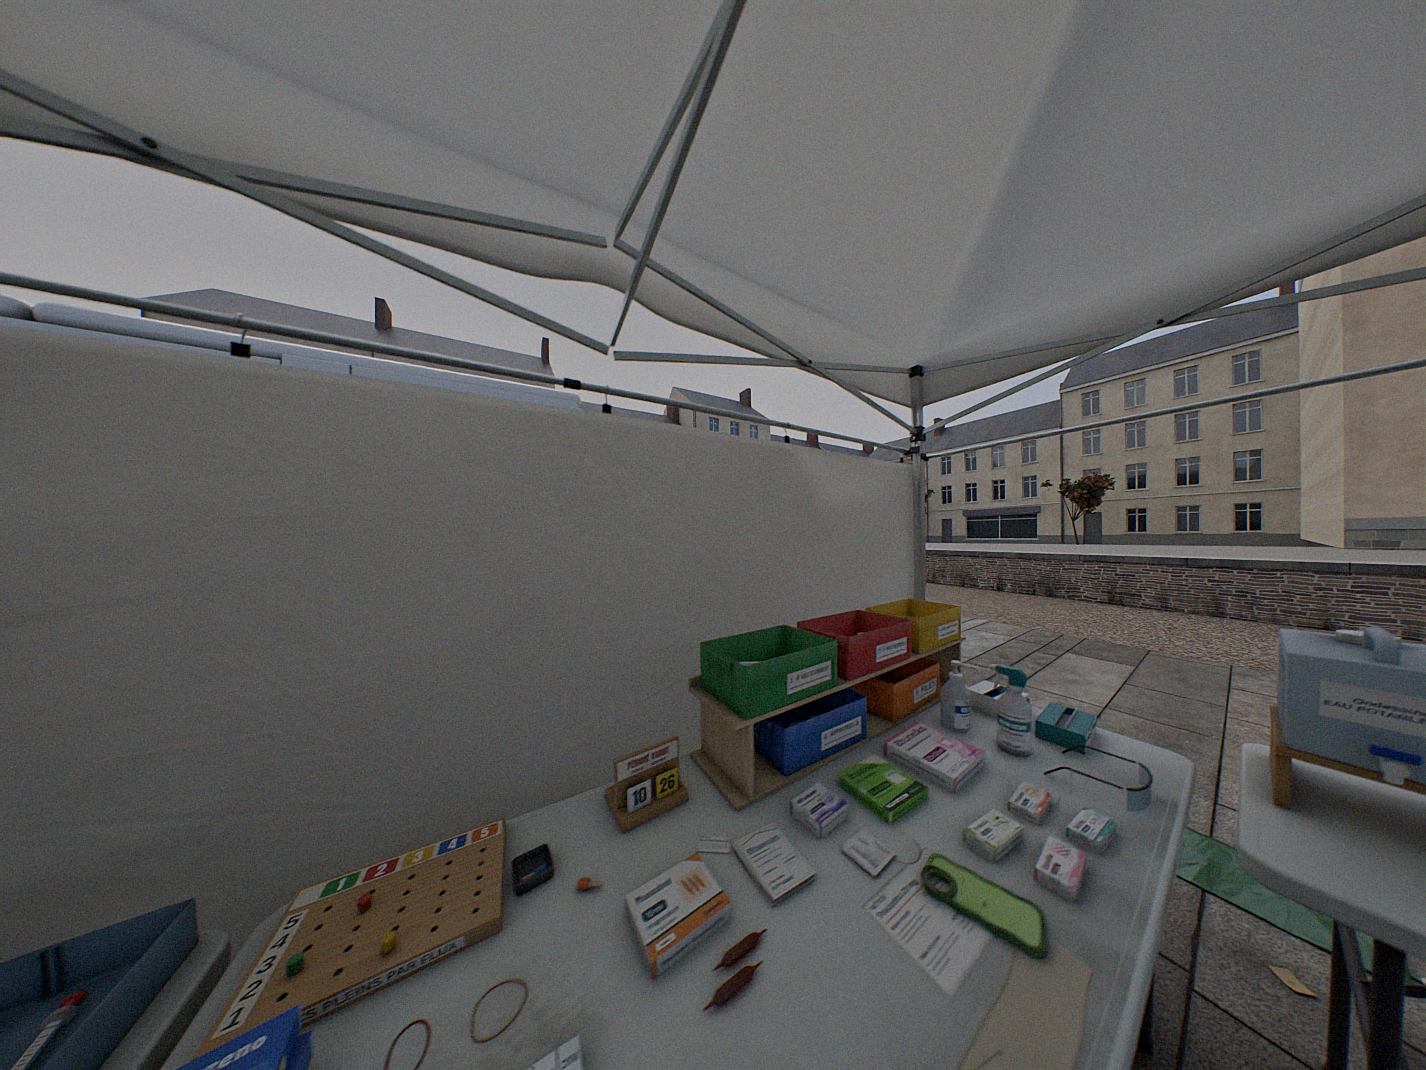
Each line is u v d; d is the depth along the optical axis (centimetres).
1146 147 72.2
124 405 51.8
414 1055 36.5
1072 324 118.9
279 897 60.4
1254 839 59.5
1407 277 70.0
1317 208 77.8
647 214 78.8
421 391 70.9
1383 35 52.3
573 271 88.1
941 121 70.5
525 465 82.0
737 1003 40.8
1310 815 63.9
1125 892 51.8
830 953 45.7
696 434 105.8
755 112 62.5
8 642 46.5
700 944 47.1
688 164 68.3
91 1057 34.4
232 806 57.6
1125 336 104.8
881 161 73.7
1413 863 53.7
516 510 81.1
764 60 56.9
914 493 164.6
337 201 65.5
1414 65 53.5
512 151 63.9
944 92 66.4
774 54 56.6
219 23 45.8
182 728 54.8
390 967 42.6
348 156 64.1
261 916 59.1
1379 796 67.5
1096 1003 39.4
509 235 81.3
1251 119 63.8
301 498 62.4
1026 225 94.3
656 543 99.7
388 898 51.1
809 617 131.7
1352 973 62.8
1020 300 113.6
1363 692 58.5
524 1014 39.9
